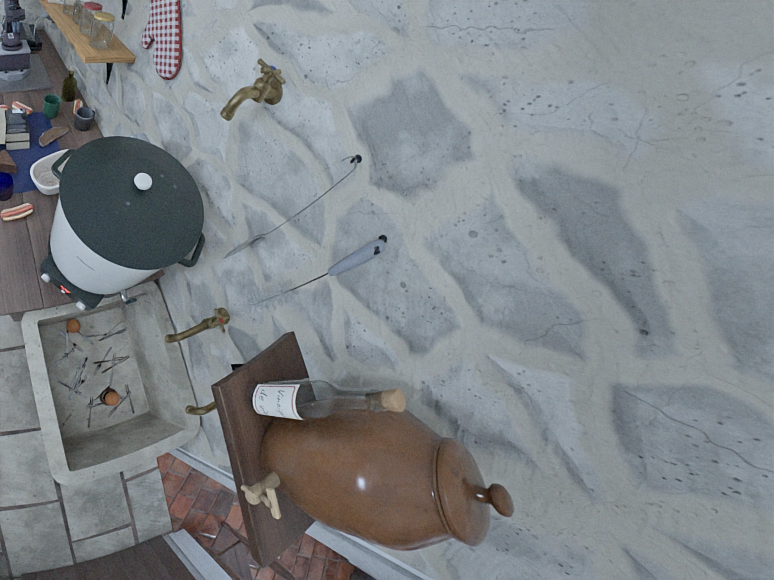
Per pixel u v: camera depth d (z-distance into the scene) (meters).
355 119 0.207
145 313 0.838
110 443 0.565
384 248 0.143
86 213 0.519
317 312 0.257
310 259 0.295
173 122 0.714
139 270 0.477
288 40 0.304
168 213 0.501
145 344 0.825
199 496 0.565
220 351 0.506
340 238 0.237
